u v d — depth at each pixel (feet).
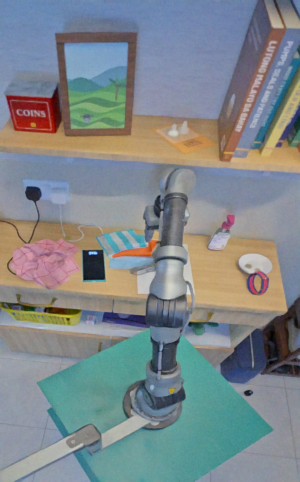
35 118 2.392
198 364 3.511
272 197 3.273
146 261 3.483
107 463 2.981
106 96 2.274
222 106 2.483
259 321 3.689
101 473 2.937
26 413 5.482
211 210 3.525
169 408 2.717
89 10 2.083
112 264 3.588
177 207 2.027
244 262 3.598
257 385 5.763
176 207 2.027
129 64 2.110
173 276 1.895
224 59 2.243
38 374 5.856
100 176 3.276
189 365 3.504
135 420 2.916
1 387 5.723
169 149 2.387
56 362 5.983
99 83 2.209
